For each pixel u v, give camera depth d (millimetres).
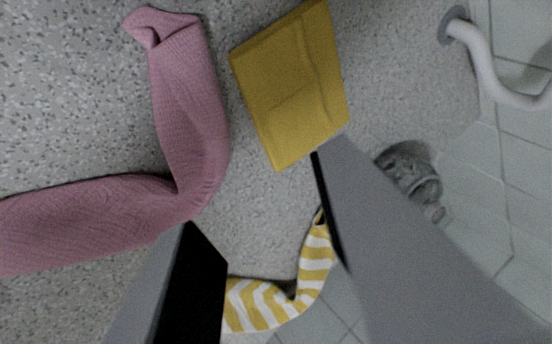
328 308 1133
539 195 737
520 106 508
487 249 1047
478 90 627
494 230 986
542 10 467
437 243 51
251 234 492
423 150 624
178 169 355
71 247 349
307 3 383
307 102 427
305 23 384
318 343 1097
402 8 462
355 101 488
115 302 423
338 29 424
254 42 366
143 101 342
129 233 380
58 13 285
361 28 441
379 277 52
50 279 371
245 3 353
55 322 395
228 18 351
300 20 376
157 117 342
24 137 307
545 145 626
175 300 76
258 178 456
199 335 78
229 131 376
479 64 513
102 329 430
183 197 391
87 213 349
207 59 336
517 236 923
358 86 479
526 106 502
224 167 377
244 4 353
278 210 500
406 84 528
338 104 457
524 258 987
